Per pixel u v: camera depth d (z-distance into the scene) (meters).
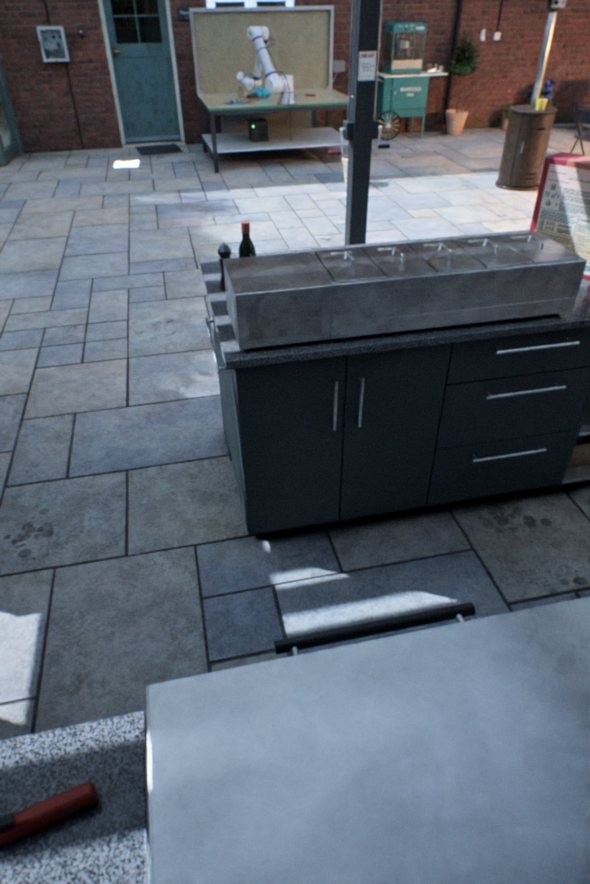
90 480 2.848
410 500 2.493
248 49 7.992
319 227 5.823
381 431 2.237
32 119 8.427
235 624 2.195
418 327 2.003
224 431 3.107
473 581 2.343
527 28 9.100
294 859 0.693
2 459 2.982
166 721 0.826
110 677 2.030
